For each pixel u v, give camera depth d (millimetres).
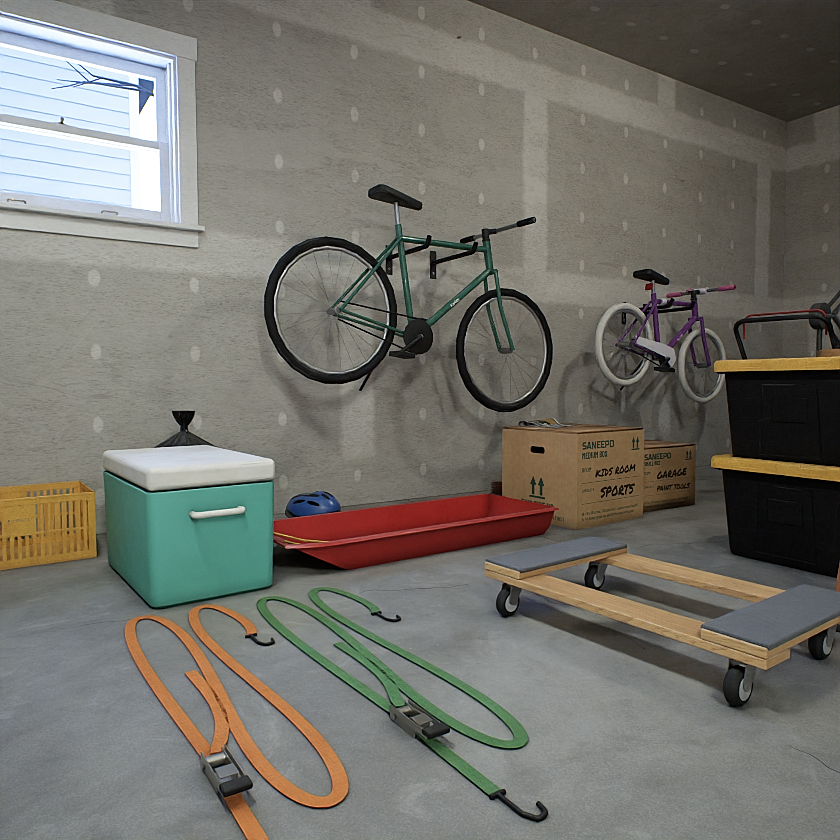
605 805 992
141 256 2861
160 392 2925
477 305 3412
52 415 2705
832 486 2112
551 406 4185
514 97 3922
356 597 1951
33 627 1732
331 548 2190
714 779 1056
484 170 3826
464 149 3745
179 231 2927
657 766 1093
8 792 1030
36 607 1887
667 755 1125
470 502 3045
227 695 1339
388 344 3140
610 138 4368
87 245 2747
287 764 1103
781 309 5538
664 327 4741
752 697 1331
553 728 1214
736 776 1064
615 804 995
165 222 2862
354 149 3380
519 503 2944
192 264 2976
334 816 970
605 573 2201
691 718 1249
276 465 3227
